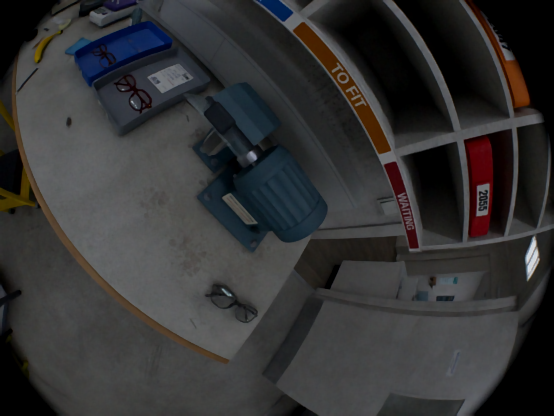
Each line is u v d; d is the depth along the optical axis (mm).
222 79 420
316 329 1397
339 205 534
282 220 289
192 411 817
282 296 1564
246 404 1118
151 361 819
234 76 396
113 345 692
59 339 405
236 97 206
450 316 643
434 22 70
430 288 3505
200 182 376
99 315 701
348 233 734
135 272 273
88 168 235
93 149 241
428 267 2914
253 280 419
